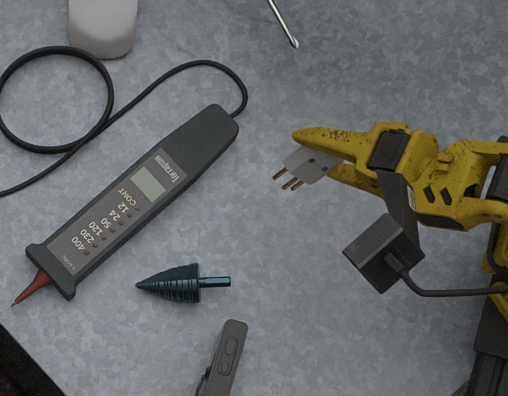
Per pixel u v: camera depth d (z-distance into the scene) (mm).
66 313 1278
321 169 1147
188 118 1298
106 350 1274
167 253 1284
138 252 1284
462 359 1273
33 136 1296
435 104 1299
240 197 1289
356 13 1308
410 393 1270
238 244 1285
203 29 1307
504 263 1150
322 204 1289
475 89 1300
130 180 1264
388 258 1036
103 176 1292
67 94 1300
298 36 1306
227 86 1301
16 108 1299
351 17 1308
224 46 1305
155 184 1263
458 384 1271
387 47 1305
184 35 1306
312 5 1309
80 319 1277
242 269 1282
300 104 1299
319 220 1287
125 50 1296
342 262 1283
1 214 1288
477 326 1276
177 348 1274
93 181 1291
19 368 2079
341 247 1284
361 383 1271
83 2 1289
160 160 1266
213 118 1271
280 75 1302
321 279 1281
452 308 1278
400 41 1305
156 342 1275
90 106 1299
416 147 1081
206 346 1274
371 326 1276
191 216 1288
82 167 1293
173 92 1300
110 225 1260
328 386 1270
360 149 1096
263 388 1270
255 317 1277
